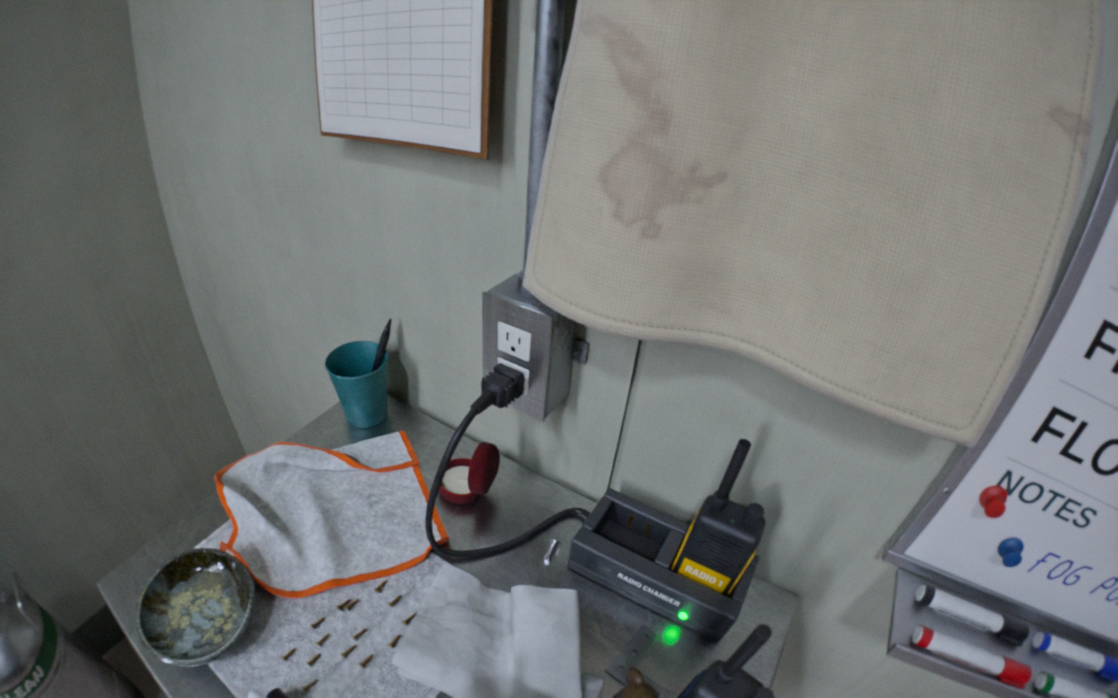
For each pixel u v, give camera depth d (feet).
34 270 2.298
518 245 1.509
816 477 1.323
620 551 1.481
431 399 2.160
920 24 0.572
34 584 2.682
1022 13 0.451
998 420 0.897
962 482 1.025
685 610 1.388
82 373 2.829
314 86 1.629
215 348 3.572
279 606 1.373
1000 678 0.876
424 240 1.713
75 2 1.817
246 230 2.401
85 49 2.031
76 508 2.986
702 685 0.961
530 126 1.183
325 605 1.402
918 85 0.622
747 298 1.048
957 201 0.657
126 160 2.623
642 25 0.794
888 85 0.671
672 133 0.873
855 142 0.773
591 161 0.979
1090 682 0.792
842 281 0.880
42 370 2.532
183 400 3.716
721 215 0.966
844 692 1.675
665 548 1.493
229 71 1.862
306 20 1.486
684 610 1.390
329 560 1.476
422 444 2.024
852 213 0.822
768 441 1.361
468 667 1.237
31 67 1.779
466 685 1.199
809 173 0.873
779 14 0.750
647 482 1.702
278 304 2.562
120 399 3.174
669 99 0.842
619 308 1.085
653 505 1.742
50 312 2.487
